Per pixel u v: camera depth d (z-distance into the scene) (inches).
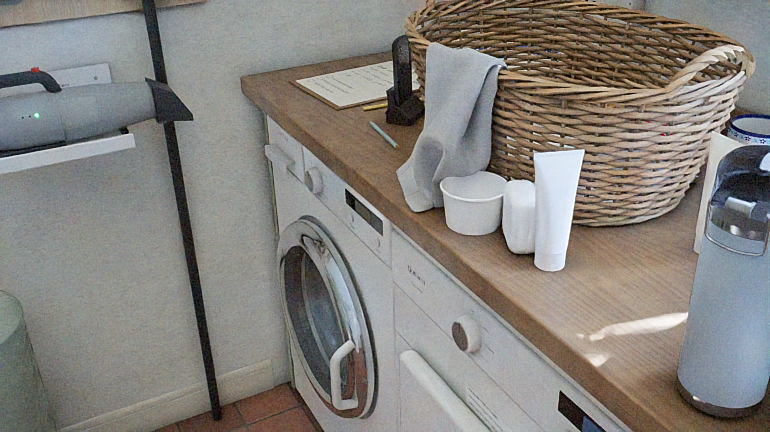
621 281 37.35
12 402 58.33
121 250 70.53
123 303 72.82
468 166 42.27
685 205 44.22
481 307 41.52
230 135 71.01
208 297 77.01
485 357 42.10
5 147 56.95
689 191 45.79
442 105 42.73
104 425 77.07
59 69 61.69
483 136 41.27
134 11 62.59
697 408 29.17
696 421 28.81
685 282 37.14
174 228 72.15
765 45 48.84
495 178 43.08
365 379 59.88
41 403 62.18
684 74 35.71
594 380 31.95
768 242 24.51
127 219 69.58
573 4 52.89
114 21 62.18
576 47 53.34
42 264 67.55
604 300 35.96
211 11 65.54
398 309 51.77
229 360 81.43
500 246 40.61
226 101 69.47
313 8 69.80
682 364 29.35
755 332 26.68
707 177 38.08
